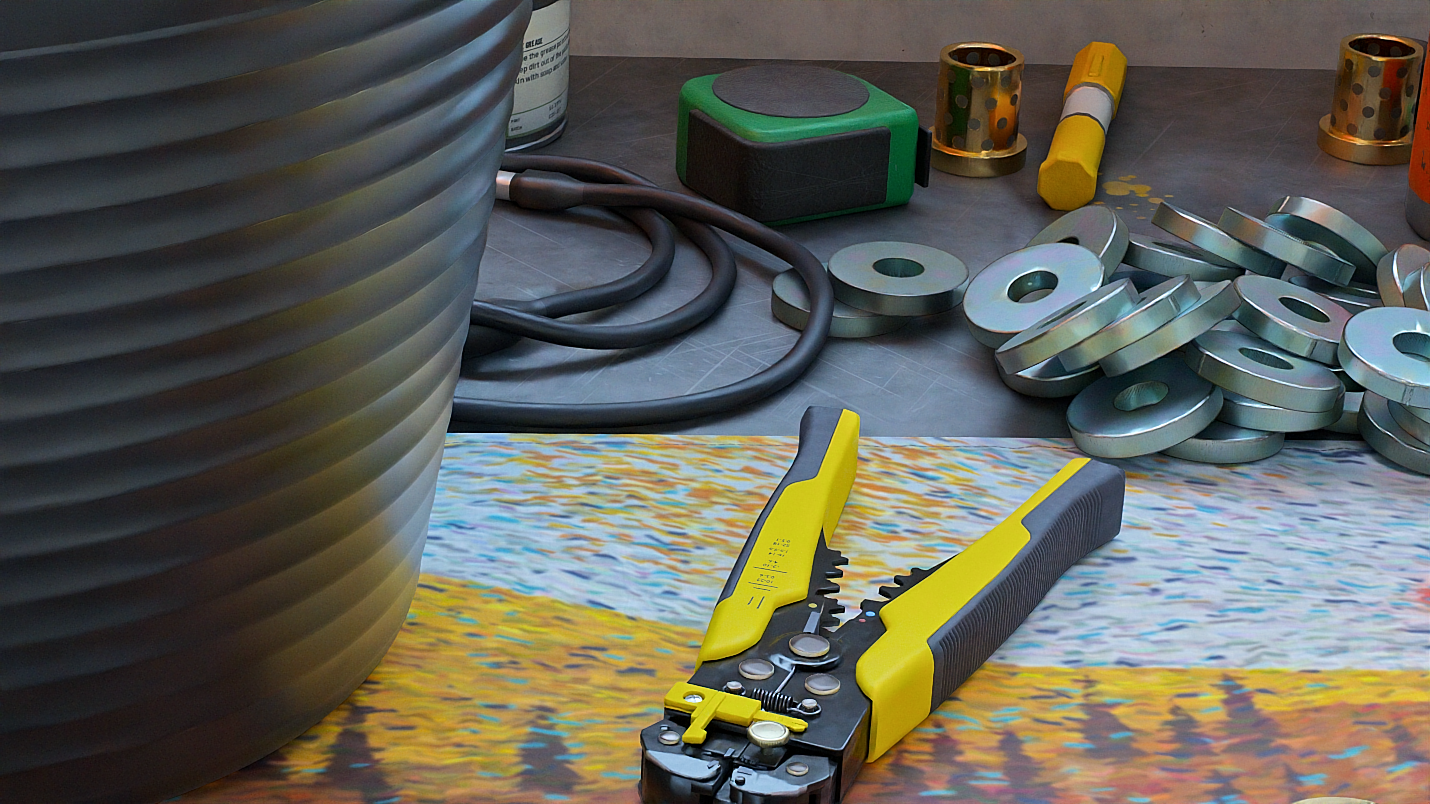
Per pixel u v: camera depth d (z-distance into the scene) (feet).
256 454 2.349
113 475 2.272
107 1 2.054
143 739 2.428
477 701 2.679
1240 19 4.438
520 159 3.747
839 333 3.421
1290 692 2.758
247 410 2.319
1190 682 2.766
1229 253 3.439
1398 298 3.345
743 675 2.604
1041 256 3.407
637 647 2.775
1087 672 2.774
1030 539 2.831
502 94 2.492
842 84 3.799
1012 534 2.838
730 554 2.945
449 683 2.704
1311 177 3.947
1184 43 4.447
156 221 2.174
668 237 3.599
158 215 2.172
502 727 2.642
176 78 2.120
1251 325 3.230
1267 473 3.156
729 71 3.823
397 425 2.504
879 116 3.719
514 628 2.797
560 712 2.669
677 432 3.190
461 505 3.010
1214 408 3.139
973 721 2.687
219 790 2.534
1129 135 4.056
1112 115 4.027
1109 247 3.418
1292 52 4.465
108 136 2.115
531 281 3.528
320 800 2.527
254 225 2.231
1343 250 3.500
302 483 2.410
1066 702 2.724
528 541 2.949
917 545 2.979
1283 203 3.523
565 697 2.692
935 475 3.118
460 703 2.675
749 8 4.375
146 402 2.253
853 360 3.373
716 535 2.979
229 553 2.384
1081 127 3.880
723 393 3.219
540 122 3.893
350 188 2.290
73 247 2.150
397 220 2.365
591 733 2.640
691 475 3.092
